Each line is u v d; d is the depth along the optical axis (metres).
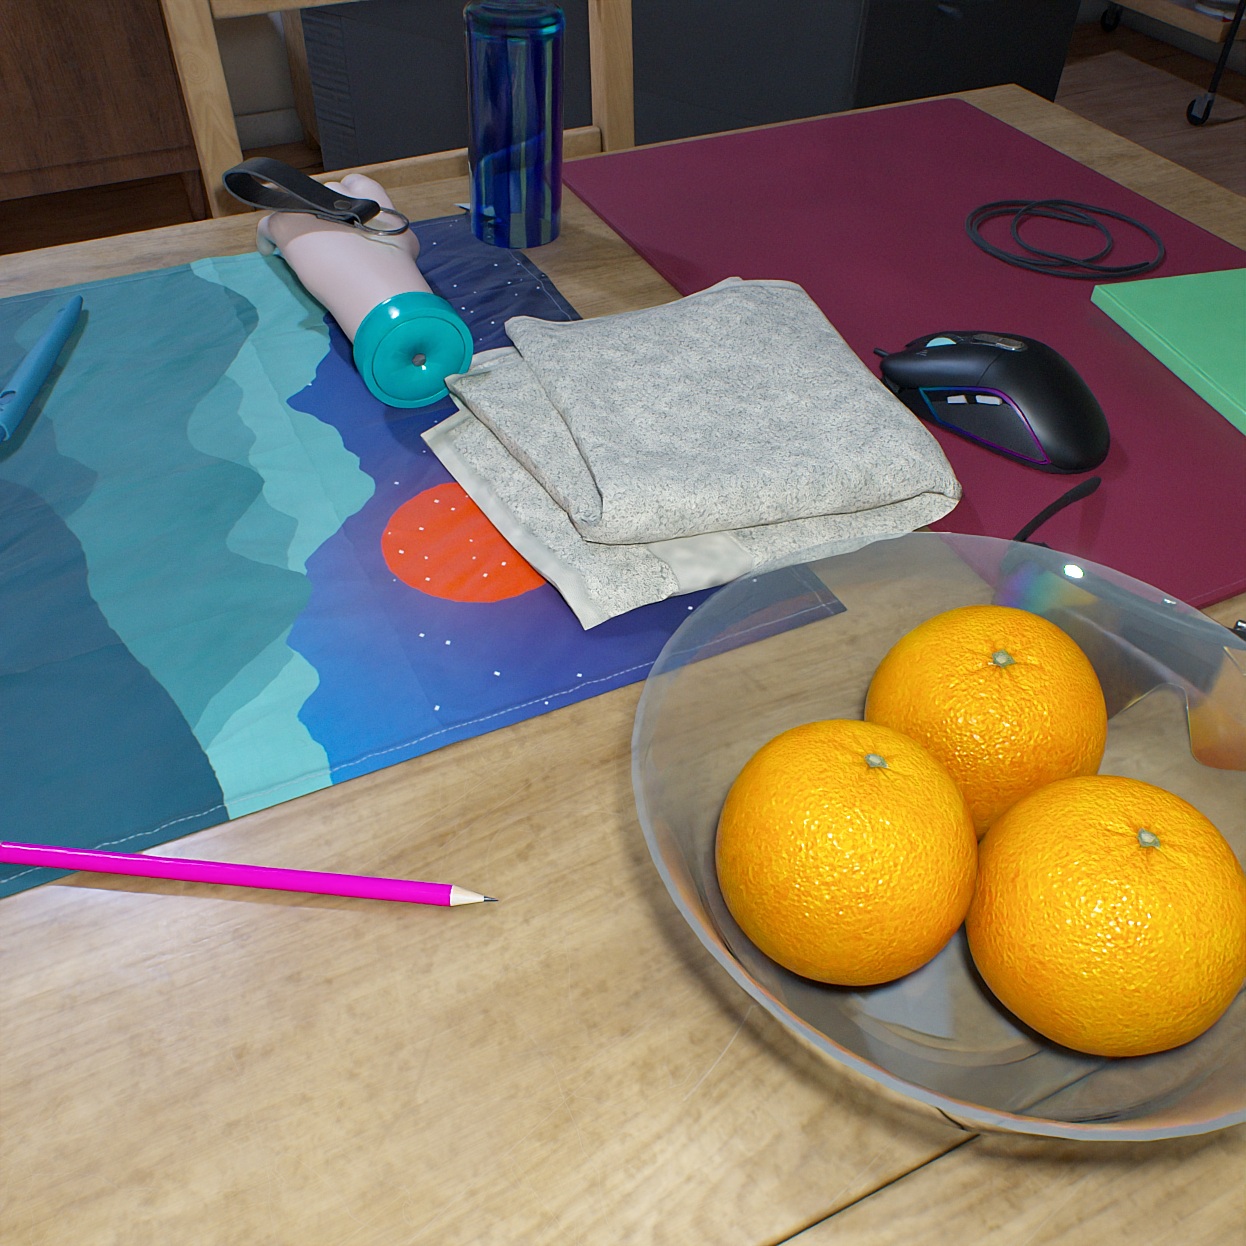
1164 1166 0.330
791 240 0.747
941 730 0.346
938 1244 0.314
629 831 0.411
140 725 0.442
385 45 1.411
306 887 0.385
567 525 0.509
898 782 0.313
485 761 0.433
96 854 0.390
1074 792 0.316
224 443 0.577
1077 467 0.562
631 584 0.485
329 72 1.487
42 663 0.464
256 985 0.365
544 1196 0.321
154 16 2.089
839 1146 0.333
